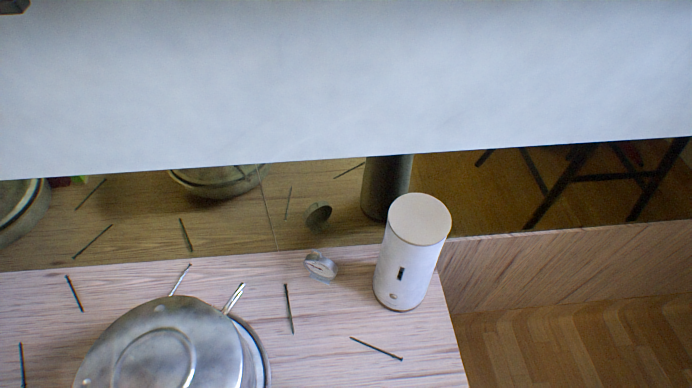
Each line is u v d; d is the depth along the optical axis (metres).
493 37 0.339
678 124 0.453
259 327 0.627
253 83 0.355
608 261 0.875
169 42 0.315
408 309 0.630
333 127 0.408
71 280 0.678
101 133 0.385
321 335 0.619
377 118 0.403
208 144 0.411
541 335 1.142
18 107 0.352
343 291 0.666
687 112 0.438
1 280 0.677
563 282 0.954
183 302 0.492
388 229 0.500
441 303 0.653
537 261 0.838
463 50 0.347
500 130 0.434
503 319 1.144
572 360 1.097
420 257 0.495
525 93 0.394
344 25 0.317
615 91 0.402
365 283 0.675
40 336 0.616
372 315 0.640
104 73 0.332
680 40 0.358
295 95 0.370
